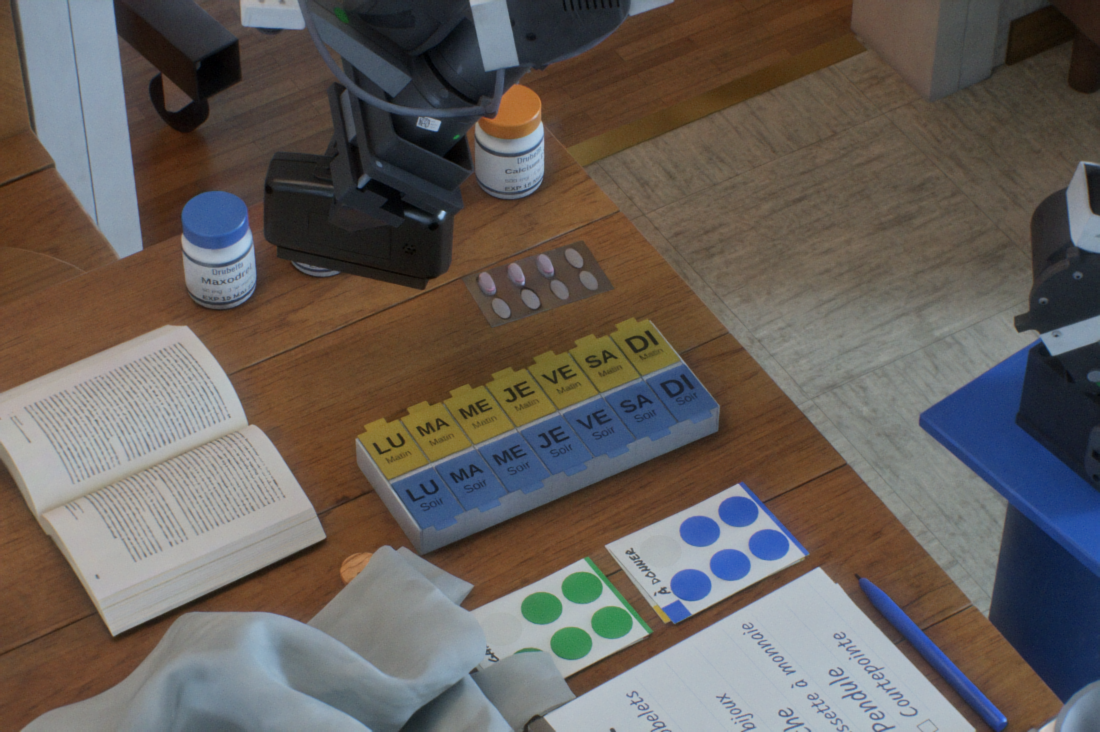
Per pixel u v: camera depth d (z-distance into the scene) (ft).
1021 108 10.882
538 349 6.662
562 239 6.891
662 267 6.832
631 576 6.229
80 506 6.252
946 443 6.620
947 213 10.517
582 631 6.123
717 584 6.207
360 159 6.031
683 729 5.876
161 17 10.454
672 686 5.946
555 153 7.082
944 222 10.488
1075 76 10.903
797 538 6.302
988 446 6.588
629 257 6.853
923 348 10.086
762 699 5.925
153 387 6.438
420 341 6.677
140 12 10.472
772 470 6.428
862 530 6.317
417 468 6.324
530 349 6.662
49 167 8.466
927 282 10.292
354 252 6.240
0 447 6.367
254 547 6.224
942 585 6.218
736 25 11.180
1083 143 10.760
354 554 6.250
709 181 10.621
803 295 10.249
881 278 10.304
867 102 10.900
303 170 6.189
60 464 6.317
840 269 10.333
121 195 9.088
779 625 6.048
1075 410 6.445
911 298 10.241
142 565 6.161
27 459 6.310
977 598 9.374
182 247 6.672
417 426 6.392
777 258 10.367
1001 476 6.531
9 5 8.259
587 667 6.077
